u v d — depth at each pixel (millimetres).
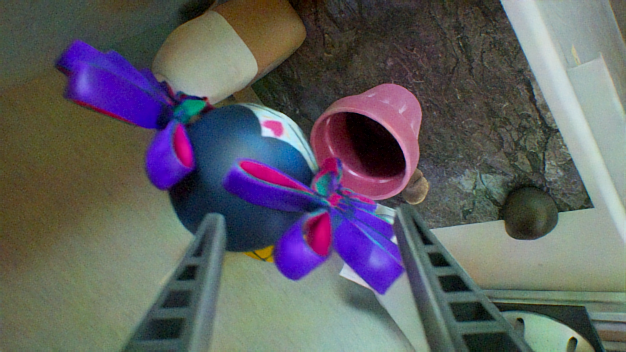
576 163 497
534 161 520
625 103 795
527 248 611
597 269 571
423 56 513
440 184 621
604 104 459
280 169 127
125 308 613
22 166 563
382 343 994
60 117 610
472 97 512
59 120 608
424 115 563
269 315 787
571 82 463
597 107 464
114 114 110
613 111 458
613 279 567
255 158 126
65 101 620
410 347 1066
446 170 599
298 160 132
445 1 461
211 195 125
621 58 927
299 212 133
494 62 473
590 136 479
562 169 508
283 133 133
